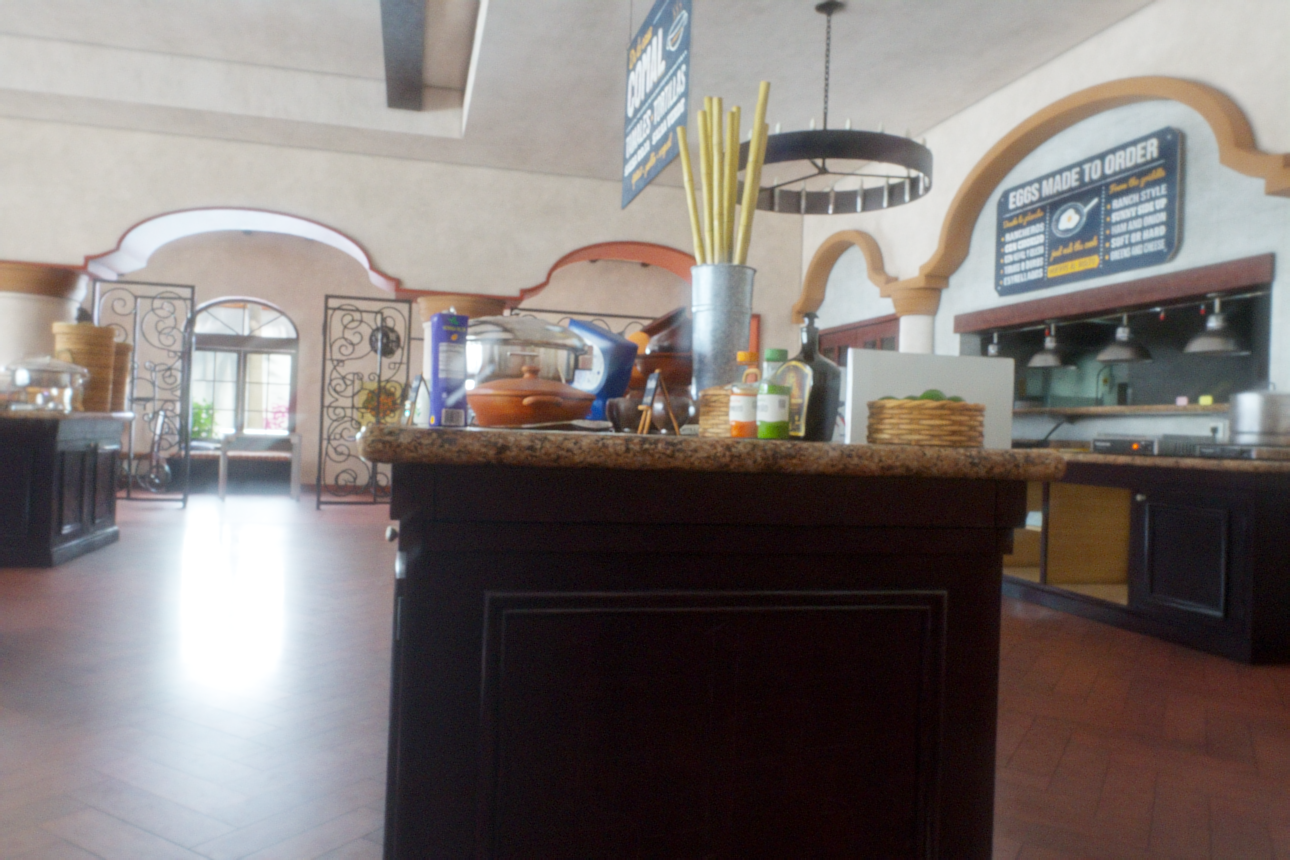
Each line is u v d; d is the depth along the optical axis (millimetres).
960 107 7299
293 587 5084
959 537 1500
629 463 1310
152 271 11440
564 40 6322
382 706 3014
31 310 8513
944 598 1489
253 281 11723
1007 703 3325
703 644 1407
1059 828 2250
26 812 2122
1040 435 6459
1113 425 5793
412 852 1303
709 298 2809
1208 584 4317
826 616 1457
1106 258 5824
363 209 9171
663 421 1922
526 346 2504
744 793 1424
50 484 5432
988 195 7116
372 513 9365
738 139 2947
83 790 2257
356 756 2555
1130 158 5660
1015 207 6731
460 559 1319
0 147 8402
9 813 2113
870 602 1469
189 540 6831
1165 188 5386
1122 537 5562
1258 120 4759
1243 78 4855
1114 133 5881
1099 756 2789
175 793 2260
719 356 2801
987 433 5582
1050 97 6342
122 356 6469
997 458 1452
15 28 7563
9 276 8388
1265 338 8789
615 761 1374
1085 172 6038
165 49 7881
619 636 1375
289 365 11953
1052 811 2353
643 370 3053
